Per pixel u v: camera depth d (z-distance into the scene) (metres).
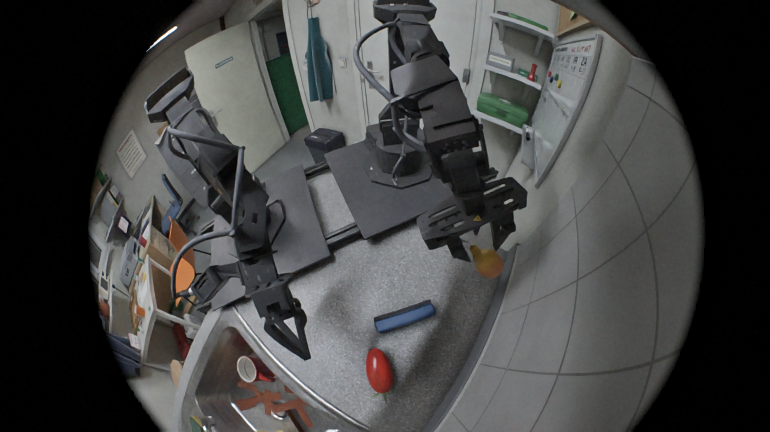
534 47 0.434
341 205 0.514
